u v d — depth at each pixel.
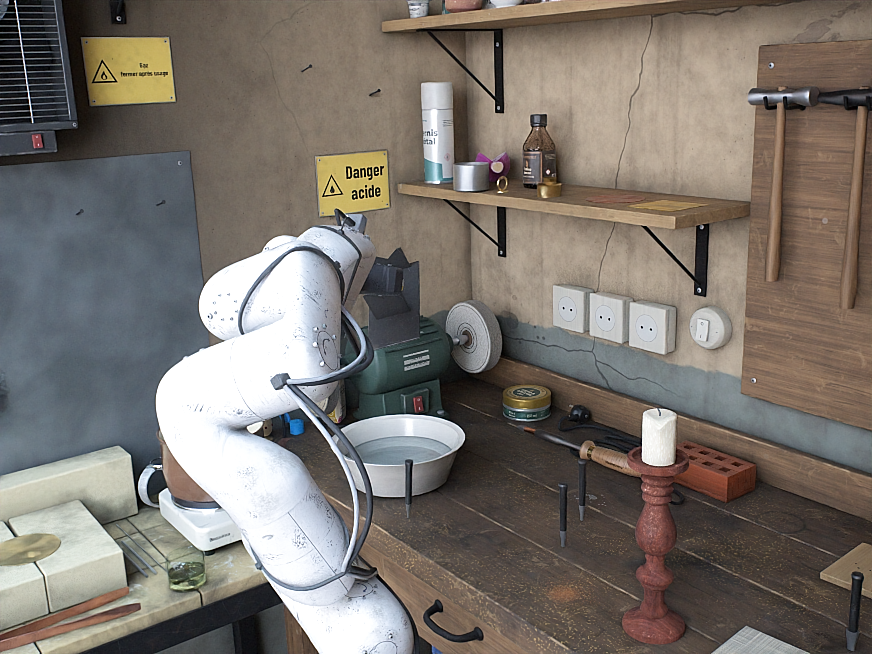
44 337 1.571
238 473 0.845
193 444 0.846
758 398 1.534
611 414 1.803
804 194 1.399
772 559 1.309
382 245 1.953
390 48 1.875
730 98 1.491
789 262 1.441
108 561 1.387
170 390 0.871
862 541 1.350
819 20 1.349
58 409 1.608
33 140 1.425
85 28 1.520
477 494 1.547
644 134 1.644
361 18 1.822
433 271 2.047
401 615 0.954
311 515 0.881
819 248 1.396
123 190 1.605
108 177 1.585
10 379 1.551
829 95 1.298
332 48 1.797
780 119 1.371
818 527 1.395
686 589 1.243
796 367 1.465
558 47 1.771
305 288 0.893
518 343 2.027
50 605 1.348
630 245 1.718
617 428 1.797
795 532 1.383
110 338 1.640
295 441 1.802
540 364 1.982
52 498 1.556
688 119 1.564
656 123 1.619
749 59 1.452
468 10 1.693
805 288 1.427
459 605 1.301
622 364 1.790
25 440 1.584
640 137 1.652
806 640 1.124
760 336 1.508
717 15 1.483
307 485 0.884
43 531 1.465
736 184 1.512
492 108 1.953
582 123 1.757
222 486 0.846
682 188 1.600
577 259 1.835
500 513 1.477
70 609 1.337
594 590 1.248
